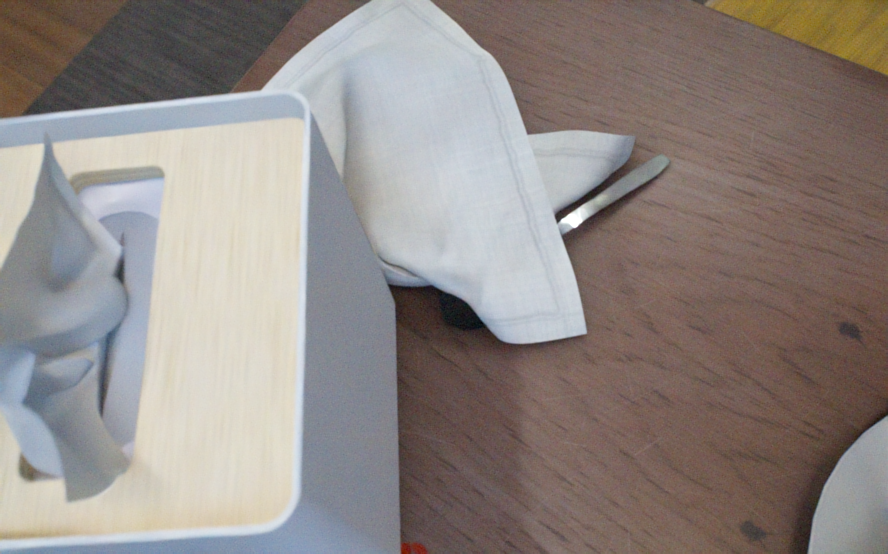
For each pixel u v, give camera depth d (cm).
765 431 34.7
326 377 23.9
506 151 40.7
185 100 25.5
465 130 40.8
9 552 21.0
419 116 40.9
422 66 41.4
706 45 43.0
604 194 39.2
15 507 22.0
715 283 37.6
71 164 26.4
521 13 45.2
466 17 45.5
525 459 35.3
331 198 26.8
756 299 37.1
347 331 27.4
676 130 41.1
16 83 145.2
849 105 40.6
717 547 33.1
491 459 35.5
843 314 36.4
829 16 75.2
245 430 22.1
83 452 23.3
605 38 43.9
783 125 40.6
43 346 23.6
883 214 38.1
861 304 36.5
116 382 25.7
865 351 35.6
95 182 26.8
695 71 42.4
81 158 26.5
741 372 35.8
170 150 26.2
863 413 34.6
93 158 26.4
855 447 32.2
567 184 39.1
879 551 31.3
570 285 37.3
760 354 36.1
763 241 38.2
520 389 36.6
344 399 26.1
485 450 35.7
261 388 22.6
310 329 22.6
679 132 41.0
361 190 40.4
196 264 24.4
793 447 34.3
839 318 36.3
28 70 146.1
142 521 21.4
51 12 151.3
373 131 41.2
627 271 38.3
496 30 44.9
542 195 39.1
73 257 24.9
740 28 43.2
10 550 20.7
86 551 21.4
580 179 39.1
